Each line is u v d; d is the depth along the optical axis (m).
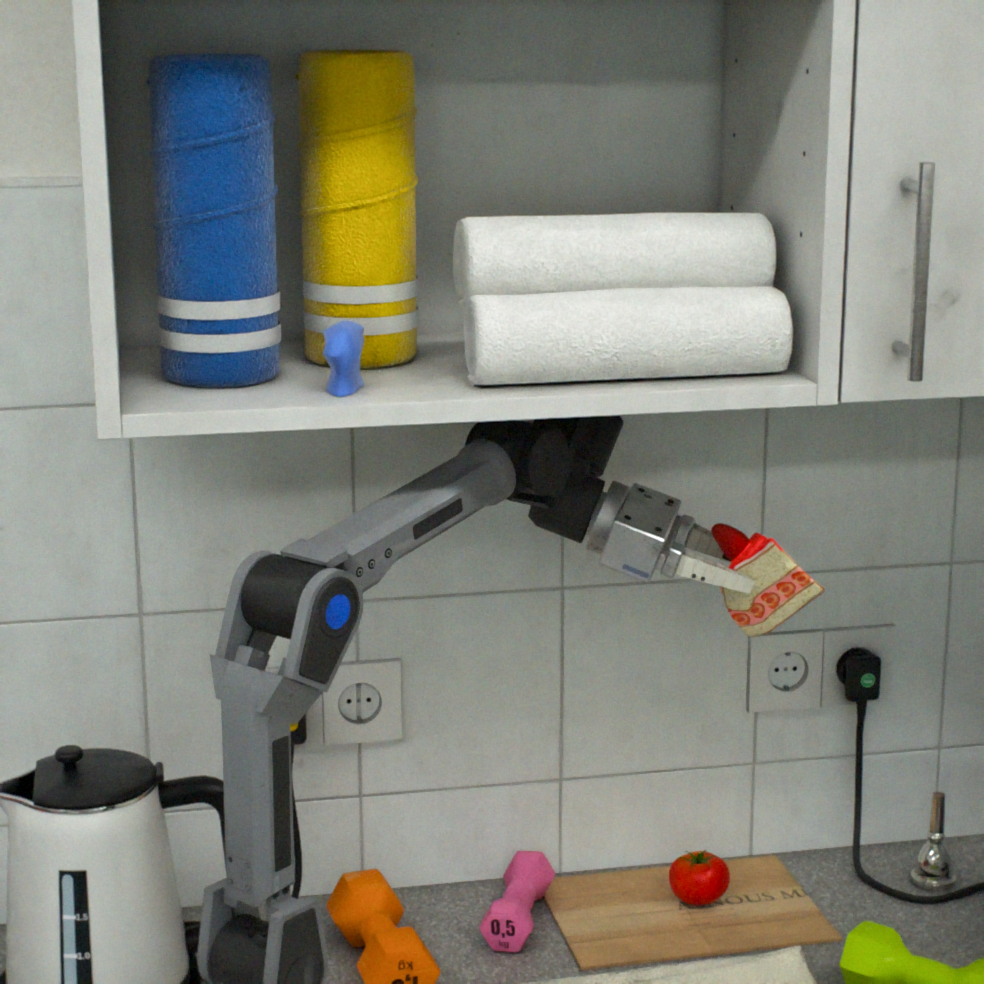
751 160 1.654
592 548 1.672
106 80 1.619
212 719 1.818
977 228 1.516
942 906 1.859
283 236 1.682
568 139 1.708
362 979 1.728
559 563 1.845
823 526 1.888
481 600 1.839
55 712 1.787
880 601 1.922
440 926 1.823
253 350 1.511
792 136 1.550
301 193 1.576
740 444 1.849
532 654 1.864
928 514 1.907
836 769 1.962
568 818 1.918
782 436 1.855
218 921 1.480
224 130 1.458
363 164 1.534
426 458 1.792
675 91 1.715
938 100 1.482
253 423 1.445
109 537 1.754
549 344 1.493
